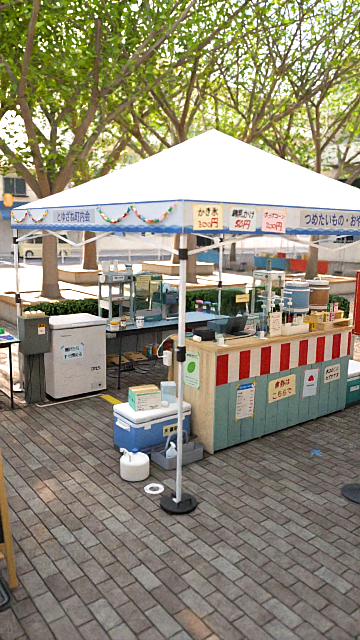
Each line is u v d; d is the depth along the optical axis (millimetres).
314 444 4356
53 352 5199
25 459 3986
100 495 3466
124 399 5418
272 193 3786
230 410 4153
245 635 2290
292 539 3009
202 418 4185
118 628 2317
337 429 4695
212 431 4095
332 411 5048
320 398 4890
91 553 2847
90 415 4938
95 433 4508
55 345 5183
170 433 4116
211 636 2281
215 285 13021
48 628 2312
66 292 11327
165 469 3857
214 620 2374
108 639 2254
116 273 5712
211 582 2630
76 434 4480
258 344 4213
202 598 2515
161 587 2587
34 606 2443
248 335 4459
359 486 3591
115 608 2443
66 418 4851
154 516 3224
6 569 2702
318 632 2314
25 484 3597
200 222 3073
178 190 3259
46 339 5122
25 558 2795
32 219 4802
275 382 4444
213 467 3903
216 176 3710
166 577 2662
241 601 2499
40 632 2287
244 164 4393
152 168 4682
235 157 4469
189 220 3022
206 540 2985
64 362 5272
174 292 6360
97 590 2557
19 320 5062
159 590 2565
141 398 4018
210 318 6433
